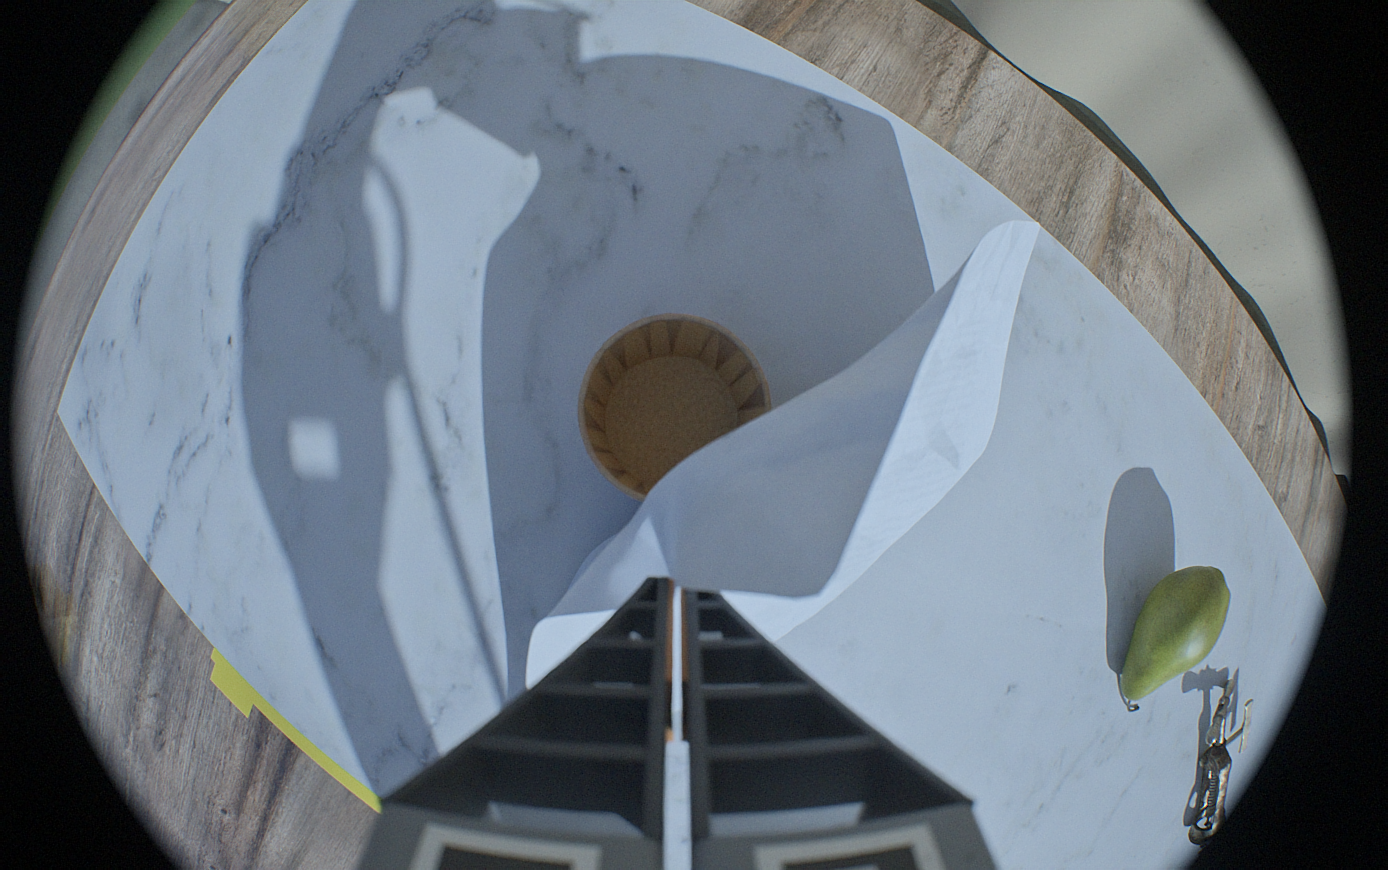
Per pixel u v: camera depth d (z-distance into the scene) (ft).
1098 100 0.987
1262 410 0.985
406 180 0.924
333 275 0.902
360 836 0.805
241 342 0.882
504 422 0.893
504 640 0.860
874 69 0.995
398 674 0.844
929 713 0.877
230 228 0.901
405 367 0.893
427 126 0.937
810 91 0.976
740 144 0.956
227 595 0.835
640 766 0.214
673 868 0.829
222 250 0.896
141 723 0.783
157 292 0.880
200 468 0.855
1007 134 0.999
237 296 0.889
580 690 0.258
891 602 0.893
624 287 0.921
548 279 0.917
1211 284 1.005
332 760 0.816
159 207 0.898
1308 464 0.987
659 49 0.971
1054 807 0.863
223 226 0.901
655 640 0.304
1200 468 0.949
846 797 0.222
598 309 0.916
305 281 0.899
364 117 0.934
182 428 0.859
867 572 0.896
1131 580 0.916
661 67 0.967
